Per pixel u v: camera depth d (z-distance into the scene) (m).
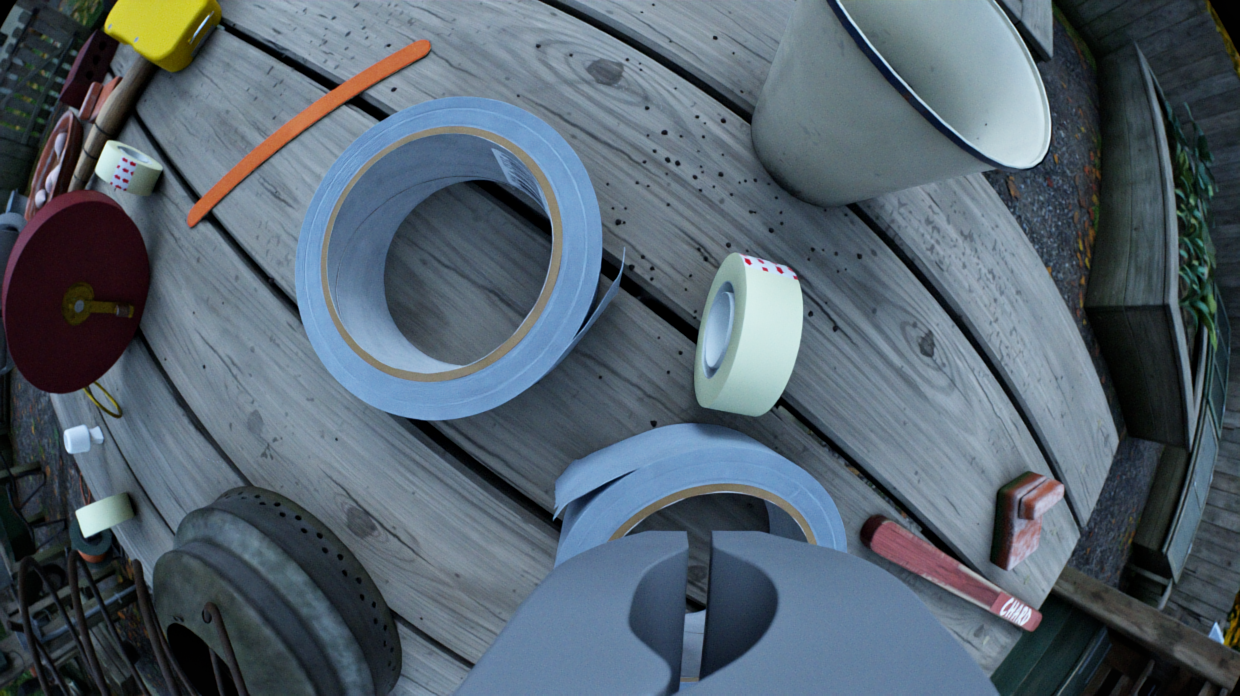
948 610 0.192
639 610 0.070
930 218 0.178
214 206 0.162
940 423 0.184
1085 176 1.042
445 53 0.165
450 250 0.171
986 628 0.196
